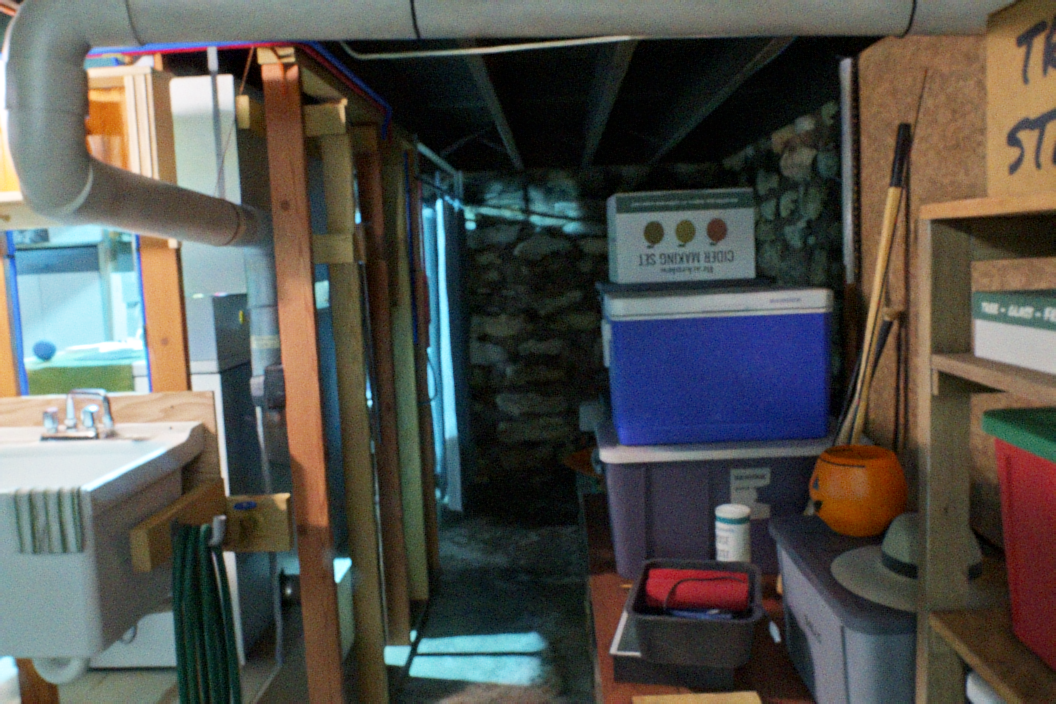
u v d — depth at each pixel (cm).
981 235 127.7
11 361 218.8
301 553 228.9
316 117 264.2
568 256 570.7
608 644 212.5
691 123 385.2
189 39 134.9
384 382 323.5
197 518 200.5
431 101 437.7
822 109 349.5
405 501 376.4
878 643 146.6
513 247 571.2
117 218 150.3
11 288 219.6
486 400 582.6
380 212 317.2
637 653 191.4
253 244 220.3
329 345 352.8
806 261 389.5
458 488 487.0
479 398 581.6
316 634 231.0
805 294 245.9
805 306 246.2
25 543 163.2
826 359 248.6
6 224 213.0
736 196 291.1
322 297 579.1
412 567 379.3
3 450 207.9
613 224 302.0
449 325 468.9
